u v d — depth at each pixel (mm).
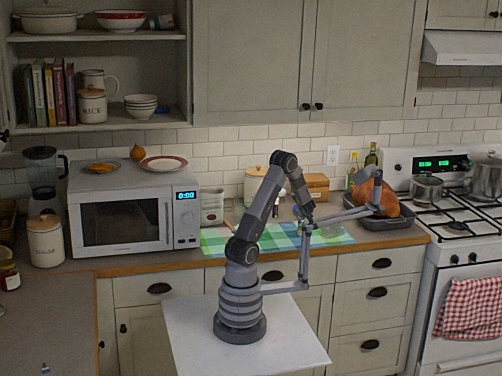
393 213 2599
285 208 2795
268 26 2301
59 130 2240
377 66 2496
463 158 3090
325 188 2855
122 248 2257
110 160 2490
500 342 2802
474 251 2544
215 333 2070
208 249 2361
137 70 2534
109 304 2259
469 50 2464
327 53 2411
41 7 2158
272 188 1992
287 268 2425
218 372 1880
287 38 2340
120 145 2640
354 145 2975
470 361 2754
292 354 1984
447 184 3109
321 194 2862
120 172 2349
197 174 2798
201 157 2773
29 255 2253
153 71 2555
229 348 2005
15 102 2252
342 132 2927
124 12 2402
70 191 2140
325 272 2487
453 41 2491
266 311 2234
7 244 2279
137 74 2541
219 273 2343
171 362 2455
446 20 2494
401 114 2608
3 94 2070
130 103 2316
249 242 1957
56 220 2159
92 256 2234
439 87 2984
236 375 1869
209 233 2503
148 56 2524
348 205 2751
